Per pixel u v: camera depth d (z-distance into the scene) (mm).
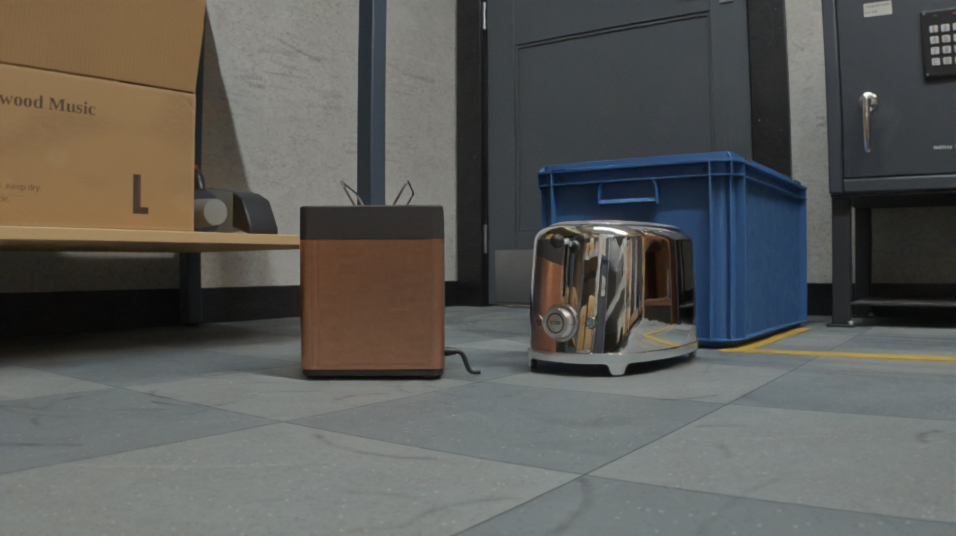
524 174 2637
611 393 830
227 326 1803
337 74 2293
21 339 1419
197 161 1810
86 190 1069
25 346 1288
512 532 391
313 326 929
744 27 2169
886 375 909
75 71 1048
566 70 2534
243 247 1432
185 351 1247
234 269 1994
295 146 2163
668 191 1313
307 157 2201
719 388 849
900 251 1933
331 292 929
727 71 2204
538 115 2601
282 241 1308
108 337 1487
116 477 478
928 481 450
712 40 2228
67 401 752
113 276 1706
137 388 849
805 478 474
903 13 1534
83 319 1630
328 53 2261
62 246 1230
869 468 489
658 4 2325
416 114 2598
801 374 941
